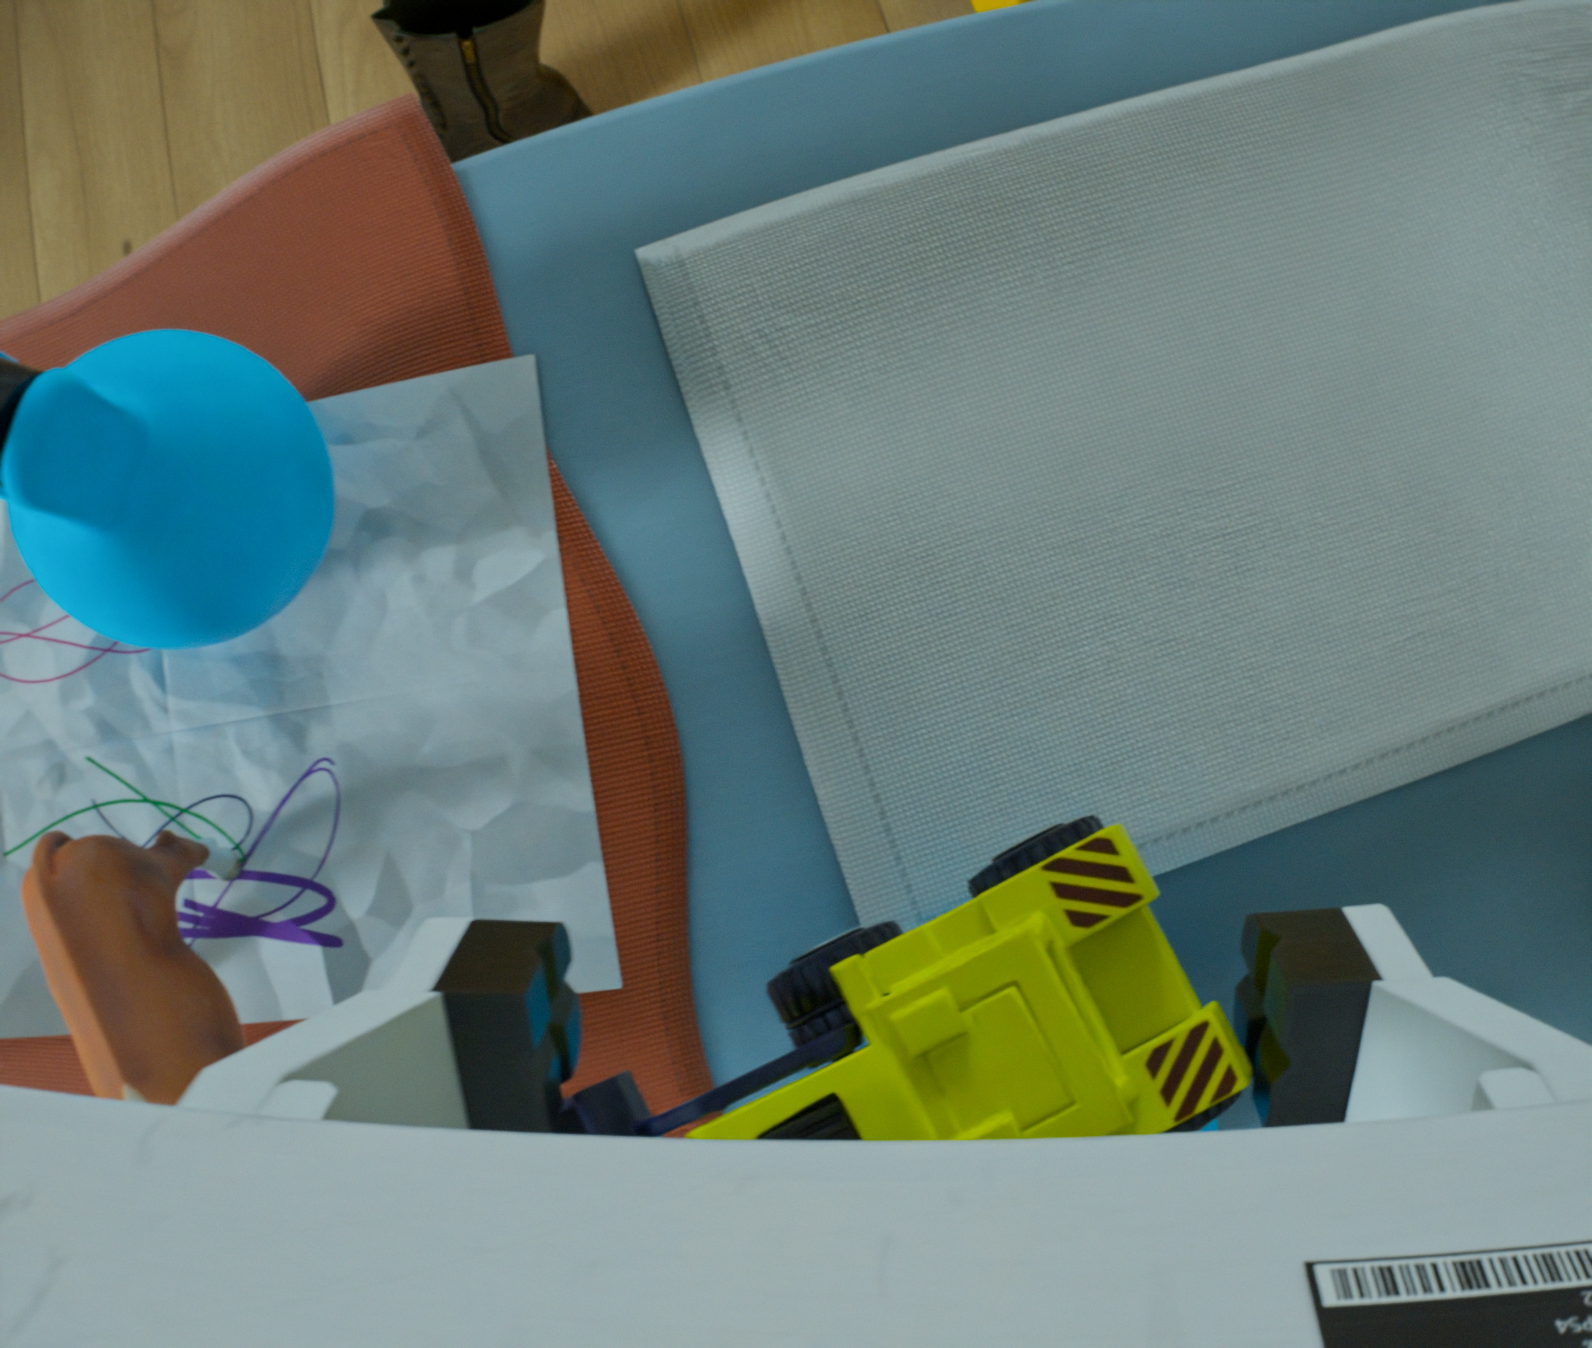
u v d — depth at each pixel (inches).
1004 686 12.99
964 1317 2.77
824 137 13.34
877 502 13.08
